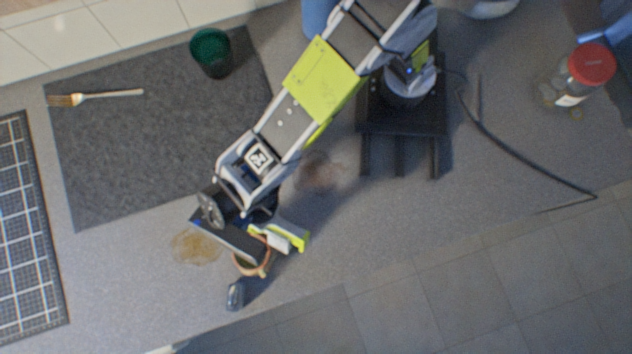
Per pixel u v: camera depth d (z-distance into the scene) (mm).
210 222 597
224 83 895
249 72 902
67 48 855
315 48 469
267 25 932
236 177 570
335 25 452
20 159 857
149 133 869
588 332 1654
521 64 915
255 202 576
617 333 1654
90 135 867
